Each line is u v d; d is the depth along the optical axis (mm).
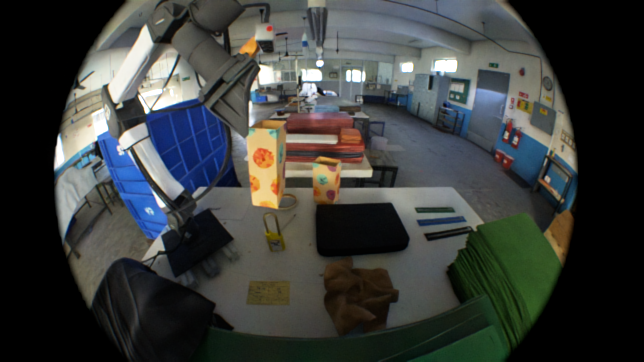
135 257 1048
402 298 322
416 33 3124
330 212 534
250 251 449
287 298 339
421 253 422
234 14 165
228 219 555
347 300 286
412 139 3716
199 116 738
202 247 393
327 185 572
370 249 423
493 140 3027
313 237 497
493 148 3055
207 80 208
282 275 390
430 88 5204
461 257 311
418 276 364
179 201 352
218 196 667
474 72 3196
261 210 600
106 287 129
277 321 292
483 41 2422
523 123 1998
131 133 241
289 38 5643
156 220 623
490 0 593
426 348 119
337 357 150
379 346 156
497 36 1781
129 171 482
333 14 3069
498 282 185
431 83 5100
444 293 309
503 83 2307
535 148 1753
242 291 346
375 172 2370
